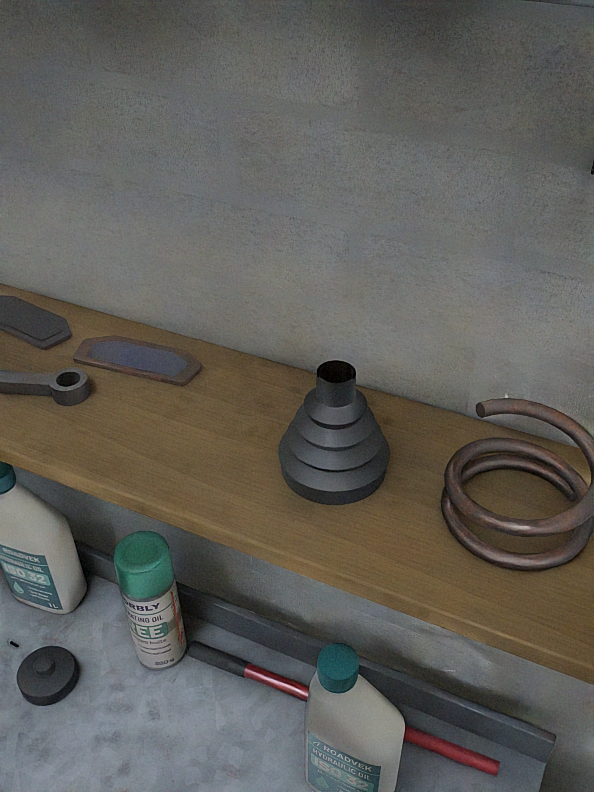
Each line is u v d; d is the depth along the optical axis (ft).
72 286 2.740
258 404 2.353
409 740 3.033
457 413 2.320
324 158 2.023
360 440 1.981
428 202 1.972
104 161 2.343
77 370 2.385
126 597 3.011
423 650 3.141
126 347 2.545
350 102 1.902
